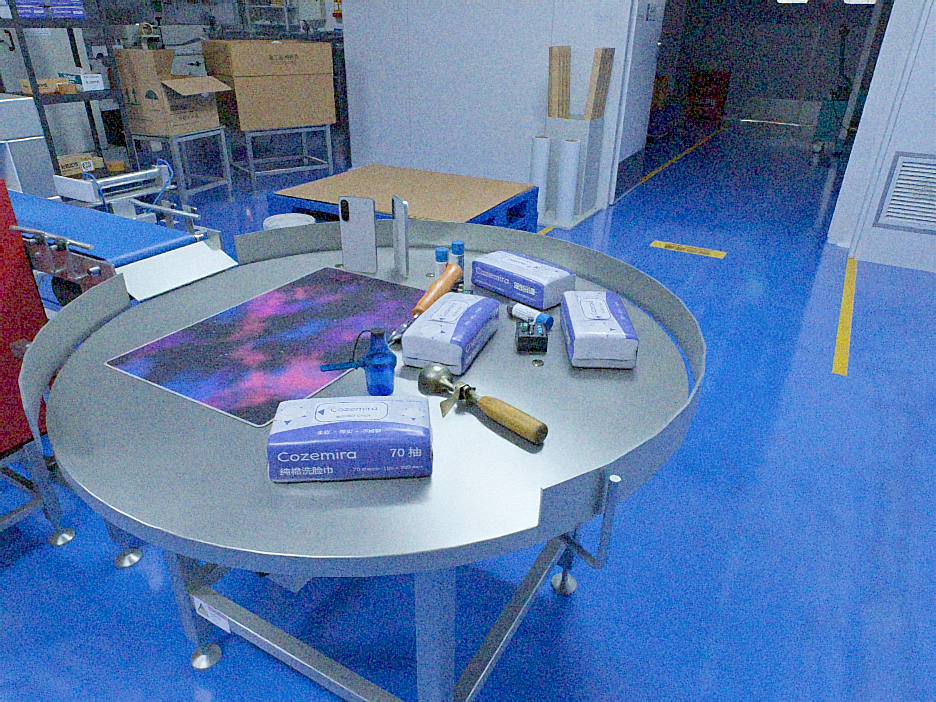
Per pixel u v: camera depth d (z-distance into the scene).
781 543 1.644
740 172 5.722
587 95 3.989
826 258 3.657
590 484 0.697
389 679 1.287
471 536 0.685
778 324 2.842
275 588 1.486
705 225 4.208
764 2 8.154
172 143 3.996
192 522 0.697
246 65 4.334
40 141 1.764
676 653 1.352
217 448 0.816
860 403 2.260
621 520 1.709
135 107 3.992
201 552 0.680
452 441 0.838
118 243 1.335
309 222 3.241
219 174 5.283
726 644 1.374
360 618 1.416
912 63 3.184
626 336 0.994
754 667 1.326
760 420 2.152
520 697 1.258
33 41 4.099
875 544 1.647
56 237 1.256
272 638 1.121
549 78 4.072
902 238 3.493
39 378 0.928
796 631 1.406
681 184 5.258
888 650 1.368
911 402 2.272
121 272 1.182
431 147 5.036
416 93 4.915
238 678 1.284
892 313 2.973
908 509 1.768
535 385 0.970
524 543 0.706
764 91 8.536
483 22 4.440
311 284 1.312
